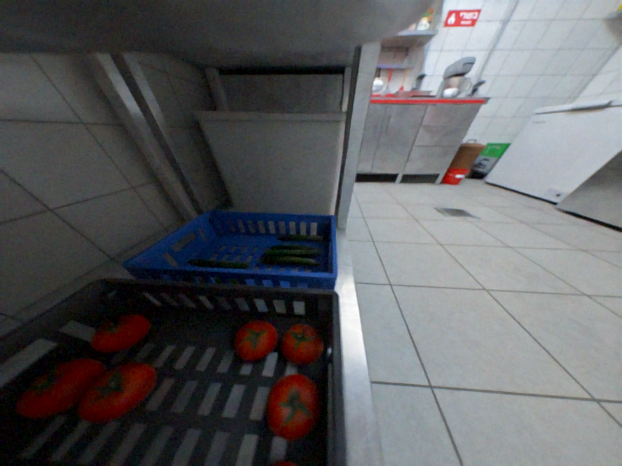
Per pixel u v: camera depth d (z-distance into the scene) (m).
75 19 0.095
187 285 0.287
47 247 0.384
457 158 1.992
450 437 0.325
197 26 0.100
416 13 0.089
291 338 0.270
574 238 0.968
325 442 0.200
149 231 0.607
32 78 0.350
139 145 0.514
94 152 0.450
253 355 0.256
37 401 0.204
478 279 0.684
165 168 0.567
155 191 0.618
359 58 0.363
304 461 0.194
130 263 0.340
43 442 0.206
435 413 0.353
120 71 0.448
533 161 1.572
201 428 0.214
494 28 1.523
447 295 0.613
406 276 0.694
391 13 0.088
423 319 0.533
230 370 0.267
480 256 0.814
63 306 0.255
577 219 1.192
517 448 0.314
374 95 1.502
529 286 0.654
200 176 0.831
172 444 0.203
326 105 0.842
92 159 0.447
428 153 1.722
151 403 0.237
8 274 0.339
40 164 0.367
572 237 0.977
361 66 0.370
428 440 0.321
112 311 0.315
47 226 0.382
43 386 0.217
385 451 0.310
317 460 0.194
